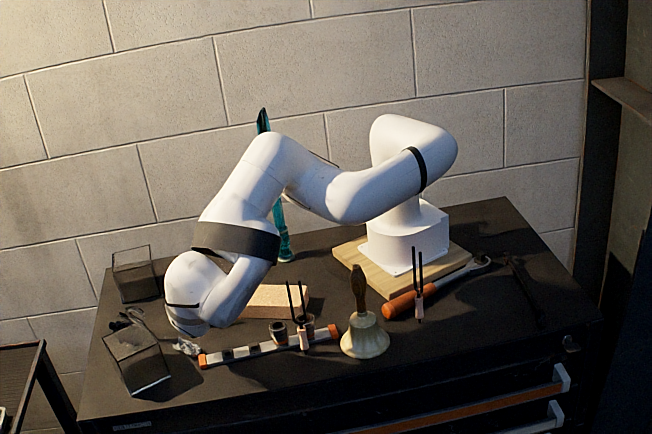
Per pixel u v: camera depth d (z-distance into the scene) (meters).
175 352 1.115
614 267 1.609
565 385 1.077
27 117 1.298
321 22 1.293
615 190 1.541
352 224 0.976
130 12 1.225
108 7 1.213
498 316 1.108
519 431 1.120
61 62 1.253
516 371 1.095
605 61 1.370
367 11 1.294
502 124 1.464
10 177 1.359
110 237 1.471
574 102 1.459
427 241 1.216
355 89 1.376
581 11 1.347
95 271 1.511
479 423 1.147
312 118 1.396
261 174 0.943
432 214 1.240
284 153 0.952
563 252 1.676
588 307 1.096
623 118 1.437
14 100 1.275
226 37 1.282
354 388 1.045
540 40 1.371
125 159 1.382
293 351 1.090
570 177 1.561
